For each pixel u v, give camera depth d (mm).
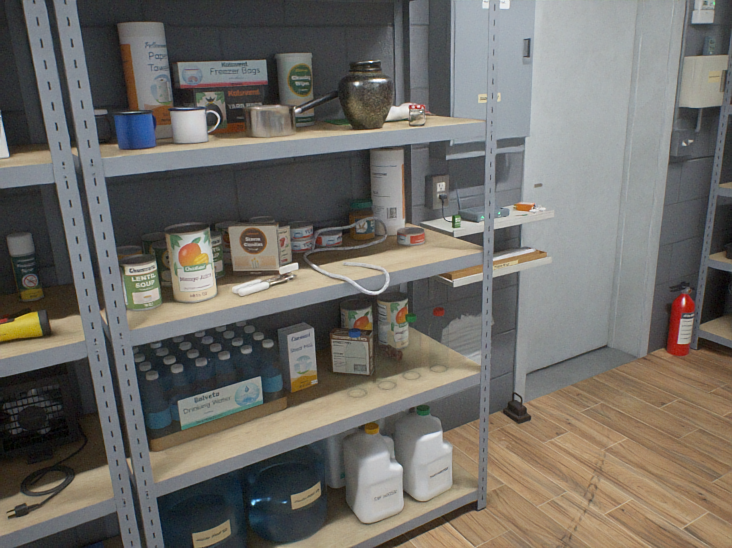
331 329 2260
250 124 1581
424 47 2171
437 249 1954
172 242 1534
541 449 2542
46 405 1669
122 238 1812
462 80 2133
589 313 3274
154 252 1680
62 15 1204
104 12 1649
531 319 3055
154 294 1542
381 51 2090
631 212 3145
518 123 2309
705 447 2517
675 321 3248
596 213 3109
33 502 1492
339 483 2193
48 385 1639
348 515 2072
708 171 3208
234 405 1760
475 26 2107
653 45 2881
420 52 2168
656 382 3031
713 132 3148
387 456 1983
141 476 1520
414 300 2424
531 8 2209
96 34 1652
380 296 2234
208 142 1516
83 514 1472
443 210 2389
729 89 2944
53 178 1267
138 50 1572
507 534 2092
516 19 2187
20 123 1613
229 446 1686
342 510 2096
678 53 2842
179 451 1672
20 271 1602
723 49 3026
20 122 1612
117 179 1766
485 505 2215
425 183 2310
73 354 1371
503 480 2362
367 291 1687
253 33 1860
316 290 1648
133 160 1337
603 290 3286
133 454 1496
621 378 3081
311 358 1967
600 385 3022
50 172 1262
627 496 2252
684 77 2898
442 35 2107
